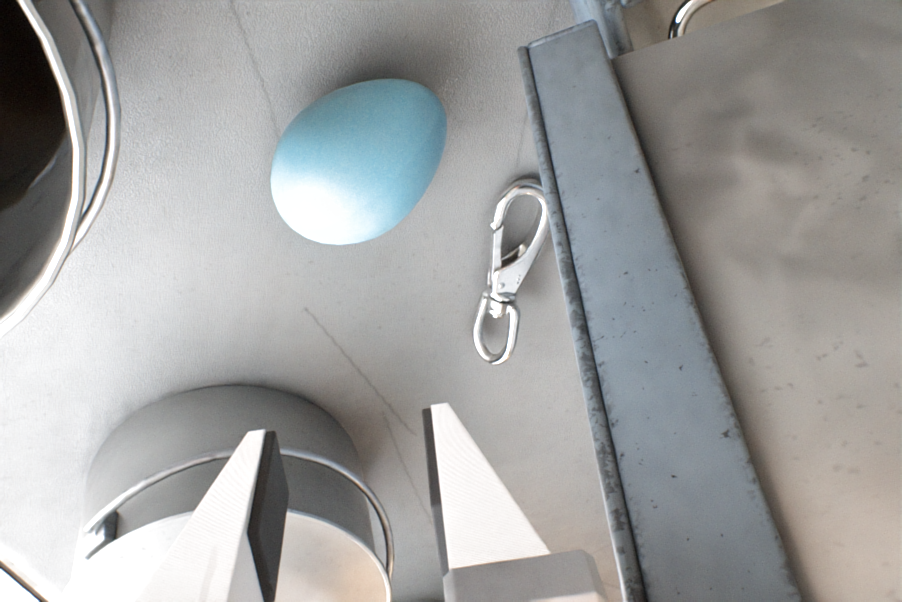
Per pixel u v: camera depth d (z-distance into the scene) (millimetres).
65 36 271
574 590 131
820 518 171
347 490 470
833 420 185
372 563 450
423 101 377
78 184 272
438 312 484
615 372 202
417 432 530
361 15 390
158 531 411
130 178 412
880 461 175
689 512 171
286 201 379
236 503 167
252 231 438
